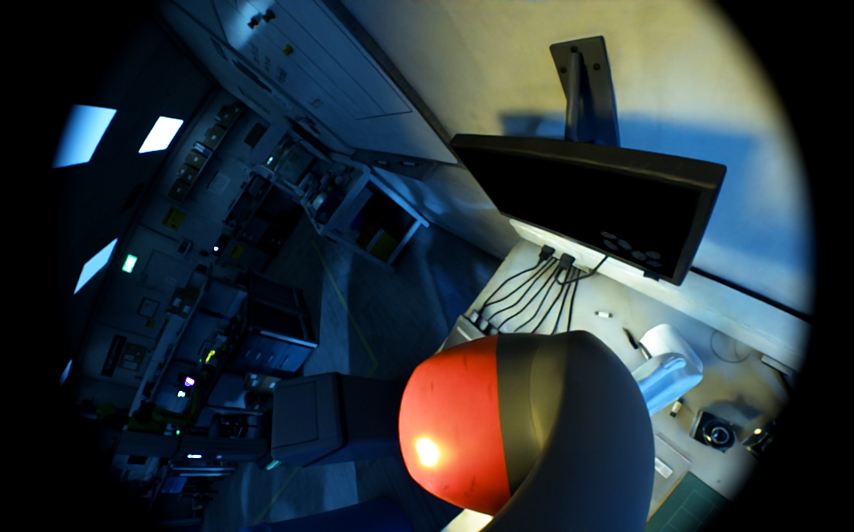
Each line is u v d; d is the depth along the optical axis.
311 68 0.682
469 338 0.612
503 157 0.298
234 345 2.005
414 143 0.751
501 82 0.341
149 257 4.080
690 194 0.155
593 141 0.311
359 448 1.074
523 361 0.147
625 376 0.128
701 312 0.361
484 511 0.128
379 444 1.129
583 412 0.102
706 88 0.170
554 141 0.242
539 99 0.324
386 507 1.231
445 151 0.659
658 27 0.159
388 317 2.062
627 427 0.100
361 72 0.533
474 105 0.432
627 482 0.084
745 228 0.248
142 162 2.847
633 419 0.105
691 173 0.149
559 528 0.071
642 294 0.478
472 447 0.130
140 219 3.789
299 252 4.171
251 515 2.010
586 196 0.253
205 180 4.204
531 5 0.213
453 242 1.984
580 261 0.558
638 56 0.191
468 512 0.497
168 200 3.952
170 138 3.332
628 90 0.227
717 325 0.353
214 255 4.795
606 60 0.212
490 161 0.329
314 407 1.032
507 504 0.080
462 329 0.634
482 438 0.130
